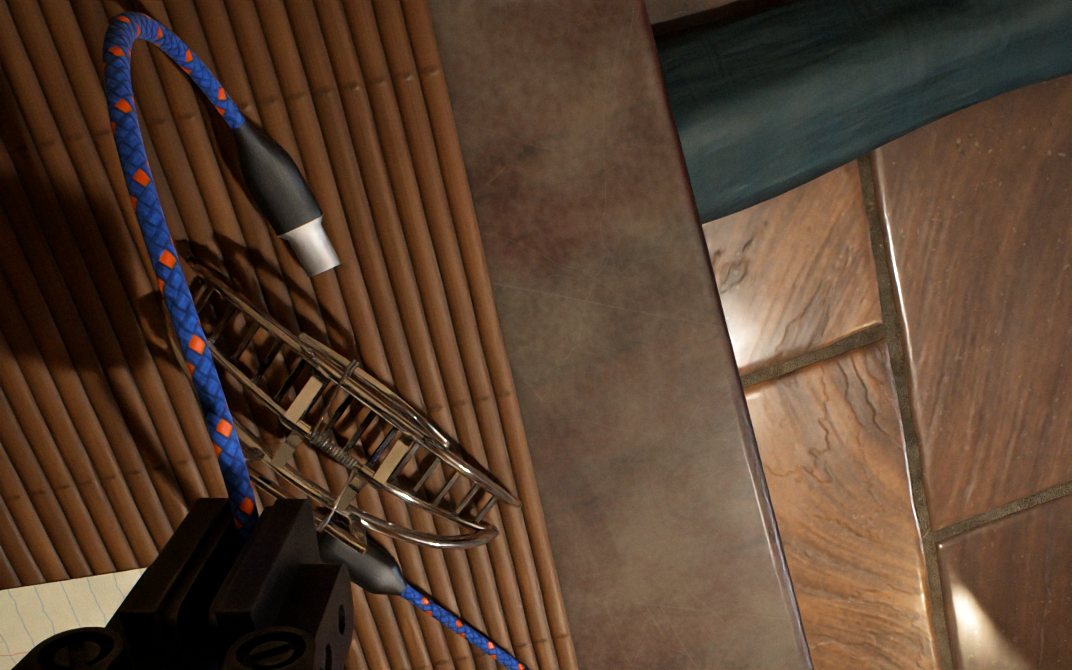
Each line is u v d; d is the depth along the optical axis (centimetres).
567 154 23.6
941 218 103.3
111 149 21.8
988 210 103.7
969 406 114.0
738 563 29.7
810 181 99.5
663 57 87.0
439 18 21.9
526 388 26.1
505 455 26.6
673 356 26.4
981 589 126.3
